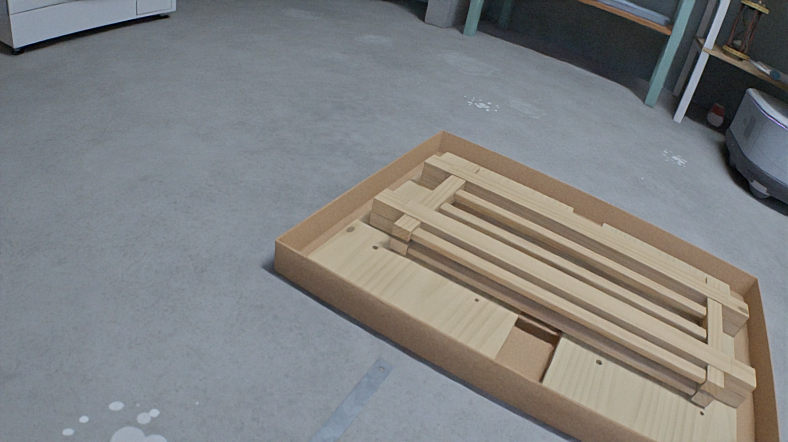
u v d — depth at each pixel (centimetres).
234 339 49.9
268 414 43.6
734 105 188.7
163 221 62.9
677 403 50.3
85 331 45.6
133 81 99.6
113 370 42.9
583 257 65.3
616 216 81.5
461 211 67.6
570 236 69.3
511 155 100.7
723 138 160.0
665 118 158.3
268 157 81.6
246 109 95.8
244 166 77.9
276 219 68.1
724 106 191.5
